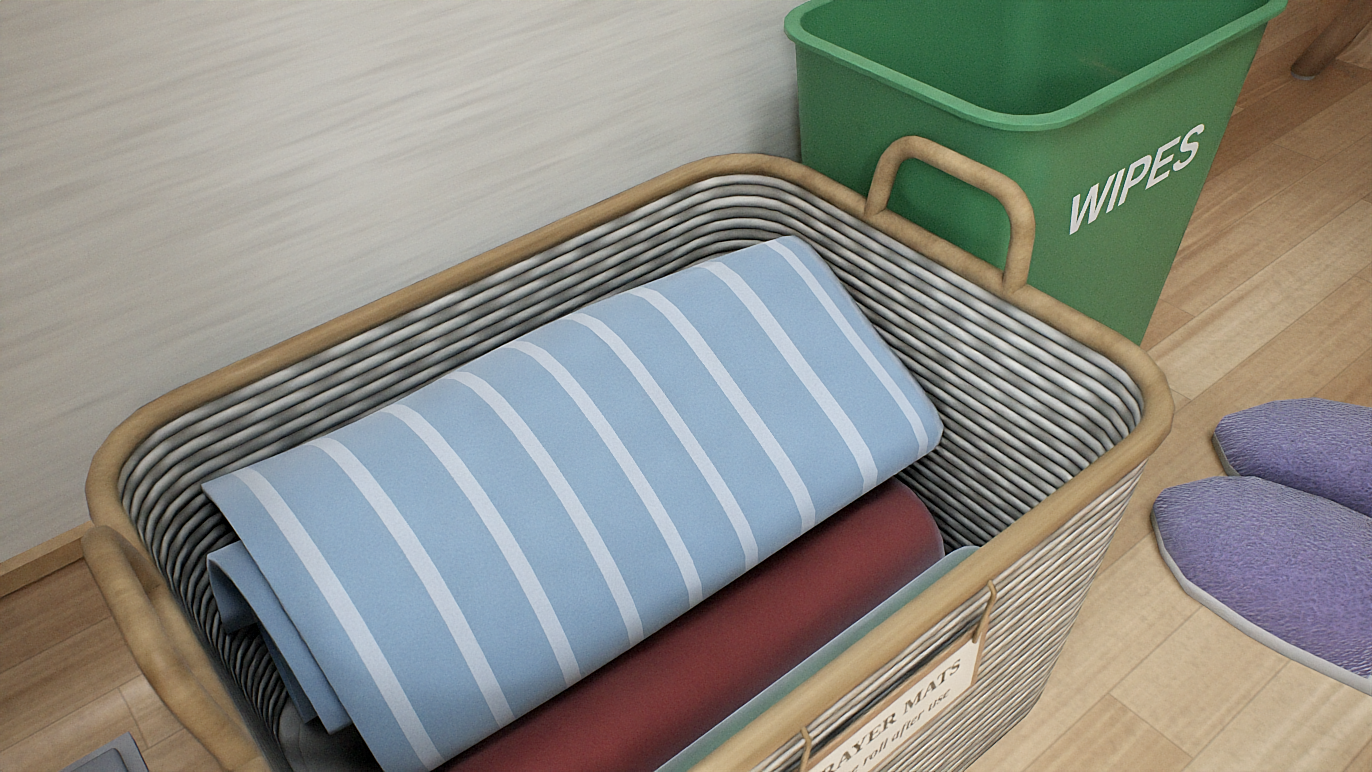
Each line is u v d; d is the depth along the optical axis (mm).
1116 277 668
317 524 439
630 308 536
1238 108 1052
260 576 444
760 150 723
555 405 492
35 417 503
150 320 515
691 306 540
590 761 485
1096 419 501
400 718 430
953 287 541
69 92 445
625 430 497
